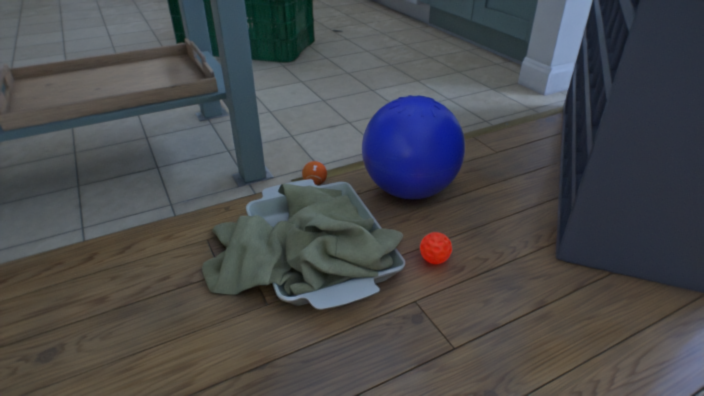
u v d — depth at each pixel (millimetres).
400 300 933
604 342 851
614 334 865
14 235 1097
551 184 1265
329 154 1396
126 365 814
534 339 856
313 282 887
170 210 1174
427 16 2487
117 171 1322
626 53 766
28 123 1035
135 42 2261
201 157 1384
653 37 741
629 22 770
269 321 891
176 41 2108
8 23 2531
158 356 829
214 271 987
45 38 2315
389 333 868
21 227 1121
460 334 866
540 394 768
